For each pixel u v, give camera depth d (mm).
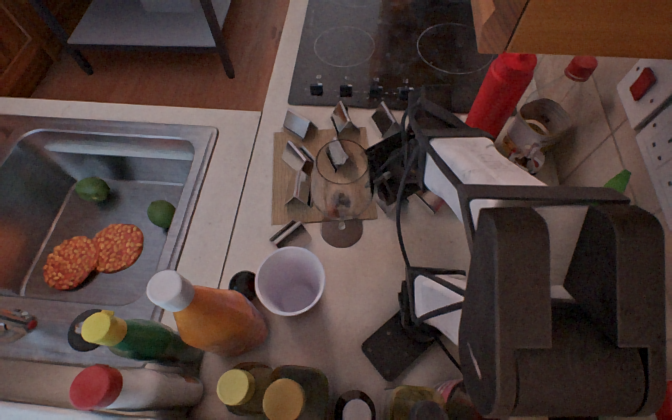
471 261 222
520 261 187
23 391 543
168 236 655
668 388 347
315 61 859
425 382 534
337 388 533
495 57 849
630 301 186
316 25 922
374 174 520
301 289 602
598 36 244
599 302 200
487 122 637
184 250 644
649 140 465
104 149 808
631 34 241
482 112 628
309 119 781
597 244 200
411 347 548
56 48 2268
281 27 2355
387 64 847
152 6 2057
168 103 2061
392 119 724
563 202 216
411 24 914
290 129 754
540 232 188
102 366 358
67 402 534
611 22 235
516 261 187
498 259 188
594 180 581
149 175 897
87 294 785
